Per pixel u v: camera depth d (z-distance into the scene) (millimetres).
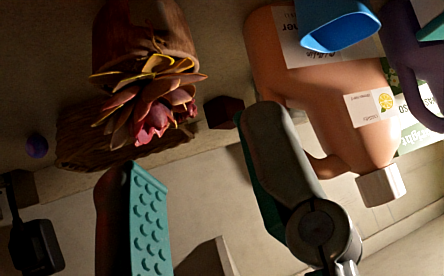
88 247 413
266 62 301
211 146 585
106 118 170
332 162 345
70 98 253
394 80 700
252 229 641
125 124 201
